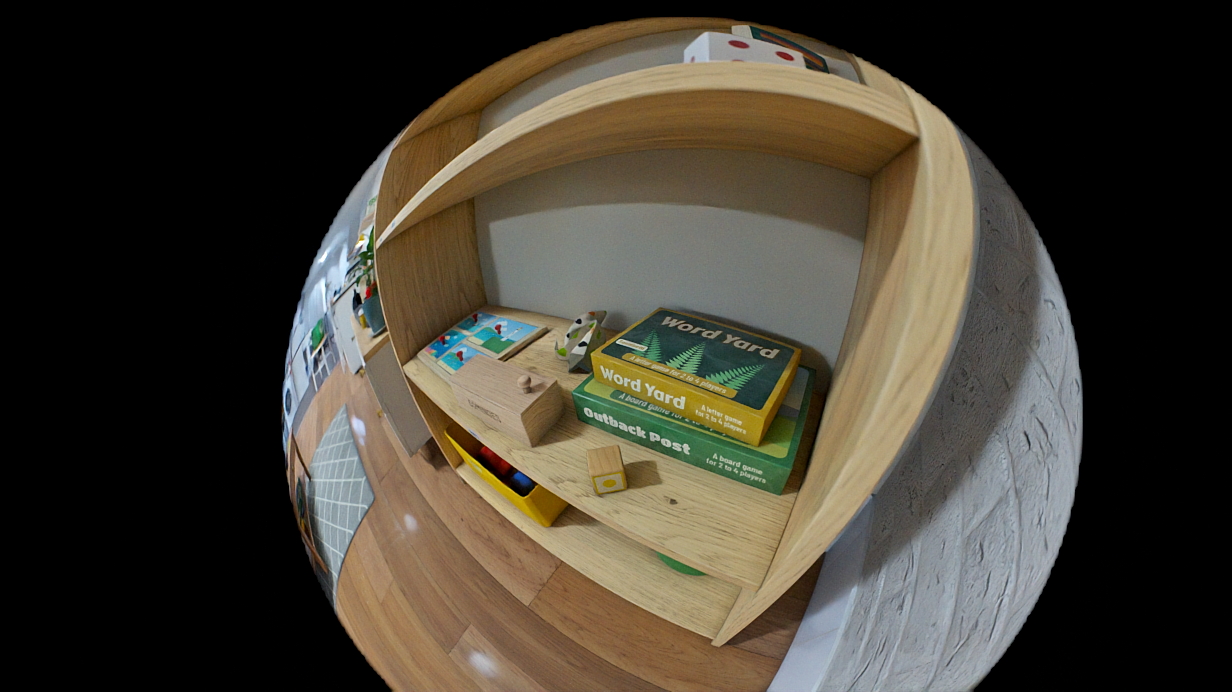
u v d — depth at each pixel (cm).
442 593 53.9
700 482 33.7
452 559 62.5
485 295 68.8
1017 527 9.3
